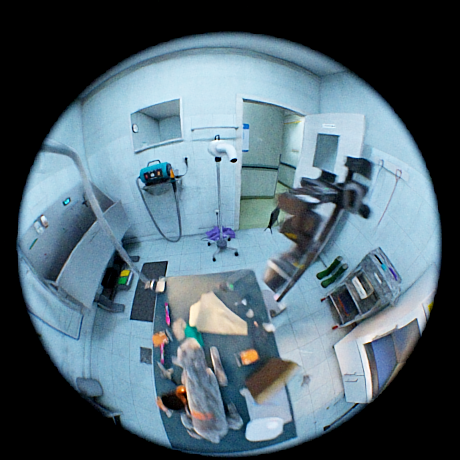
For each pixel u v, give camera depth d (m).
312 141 1.021
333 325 0.911
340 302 0.925
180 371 0.315
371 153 0.446
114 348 0.659
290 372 0.186
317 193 0.265
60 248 0.484
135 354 0.704
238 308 0.556
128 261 0.428
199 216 1.878
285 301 1.236
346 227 1.126
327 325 0.933
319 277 1.384
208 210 1.833
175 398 0.190
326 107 0.617
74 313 0.506
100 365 0.394
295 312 1.125
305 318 1.055
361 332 0.486
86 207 0.921
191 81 0.505
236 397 0.236
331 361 0.603
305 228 0.225
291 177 3.818
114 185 1.179
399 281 0.323
